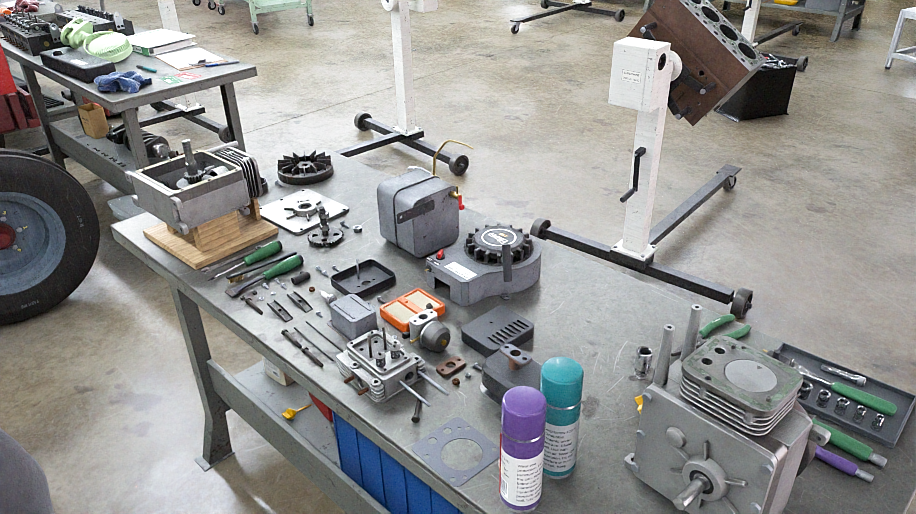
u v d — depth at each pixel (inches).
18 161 106.04
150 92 113.12
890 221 140.09
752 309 115.30
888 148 171.71
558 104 203.55
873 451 45.65
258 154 175.29
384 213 67.84
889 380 100.00
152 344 110.05
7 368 105.64
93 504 83.71
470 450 46.32
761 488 36.36
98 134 160.21
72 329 113.79
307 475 73.13
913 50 229.04
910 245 131.97
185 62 127.26
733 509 38.17
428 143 169.75
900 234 135.57
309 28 289.44
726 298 113.08
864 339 108.07
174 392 100.41
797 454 37.87
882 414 48.28
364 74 232.41
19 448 48.12
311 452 69.89
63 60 121.36
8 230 110.98
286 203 77.12
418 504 64.59
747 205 147.08
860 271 124.57
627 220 118.83
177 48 136.22
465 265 61.44
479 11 311.51
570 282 63.36
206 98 213.77
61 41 127.66
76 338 111.71
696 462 38.41
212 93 217.86
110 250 135.51
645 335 56.53
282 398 85.23
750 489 36.94
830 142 175.60
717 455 37.82
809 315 113.62
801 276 123.51
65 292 117.91
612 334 56.72
